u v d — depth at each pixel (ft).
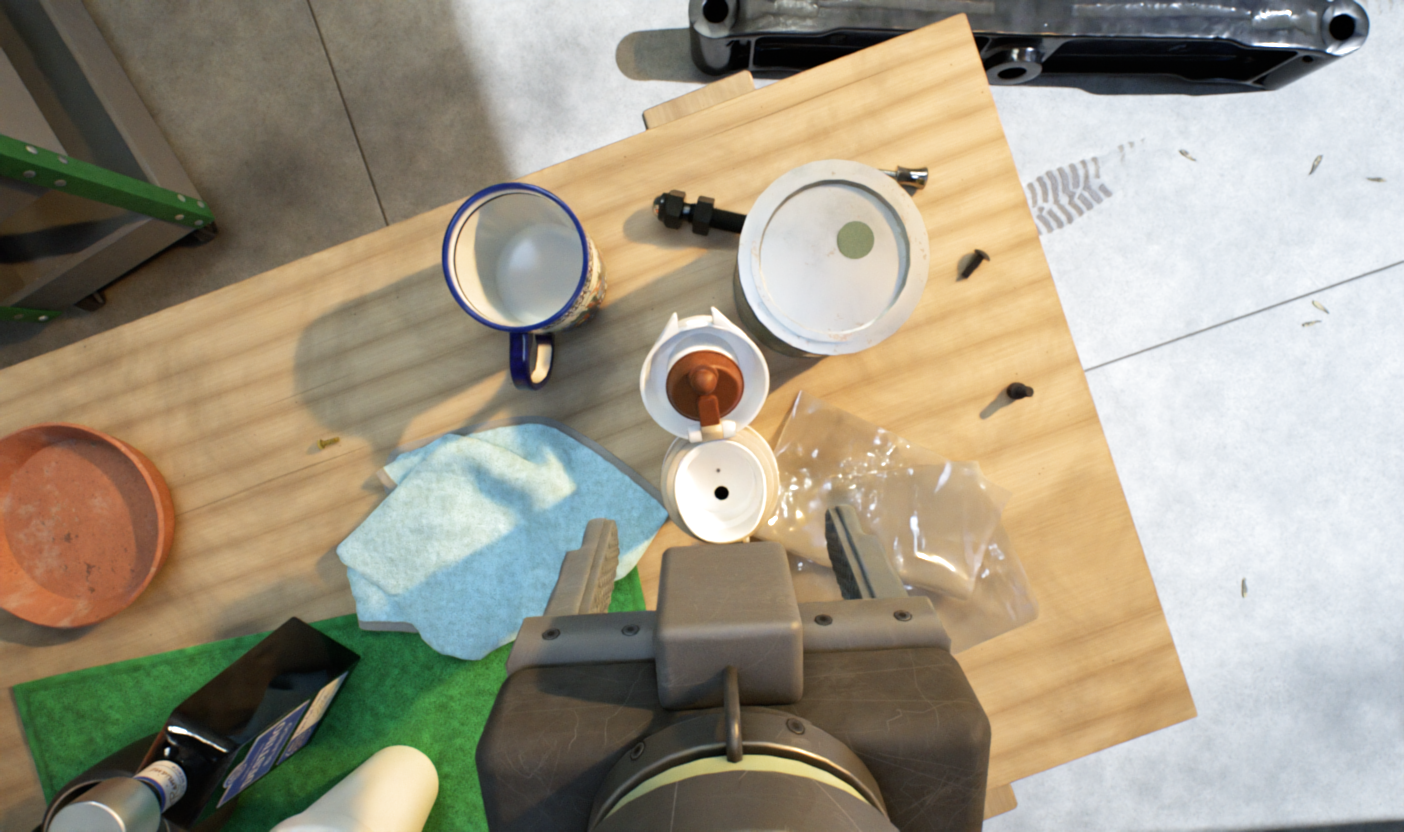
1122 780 4.196
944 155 1.641
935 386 1.665
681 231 1.648
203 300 1.655
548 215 1.530
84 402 1.665
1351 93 4.018
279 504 1.677
